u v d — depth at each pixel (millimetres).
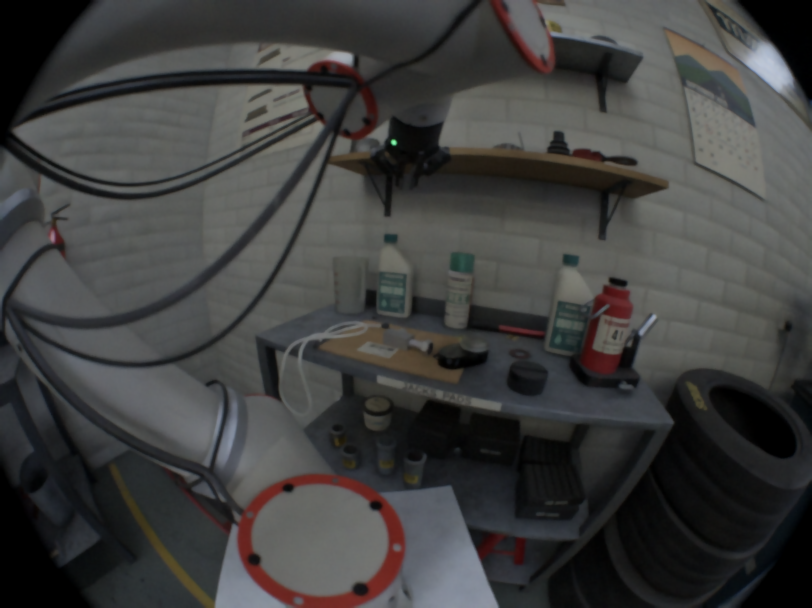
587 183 572
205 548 532
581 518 470
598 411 368
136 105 573
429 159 416
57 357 60
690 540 183
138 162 737
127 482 597
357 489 175
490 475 662
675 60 332
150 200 881
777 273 341
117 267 772
